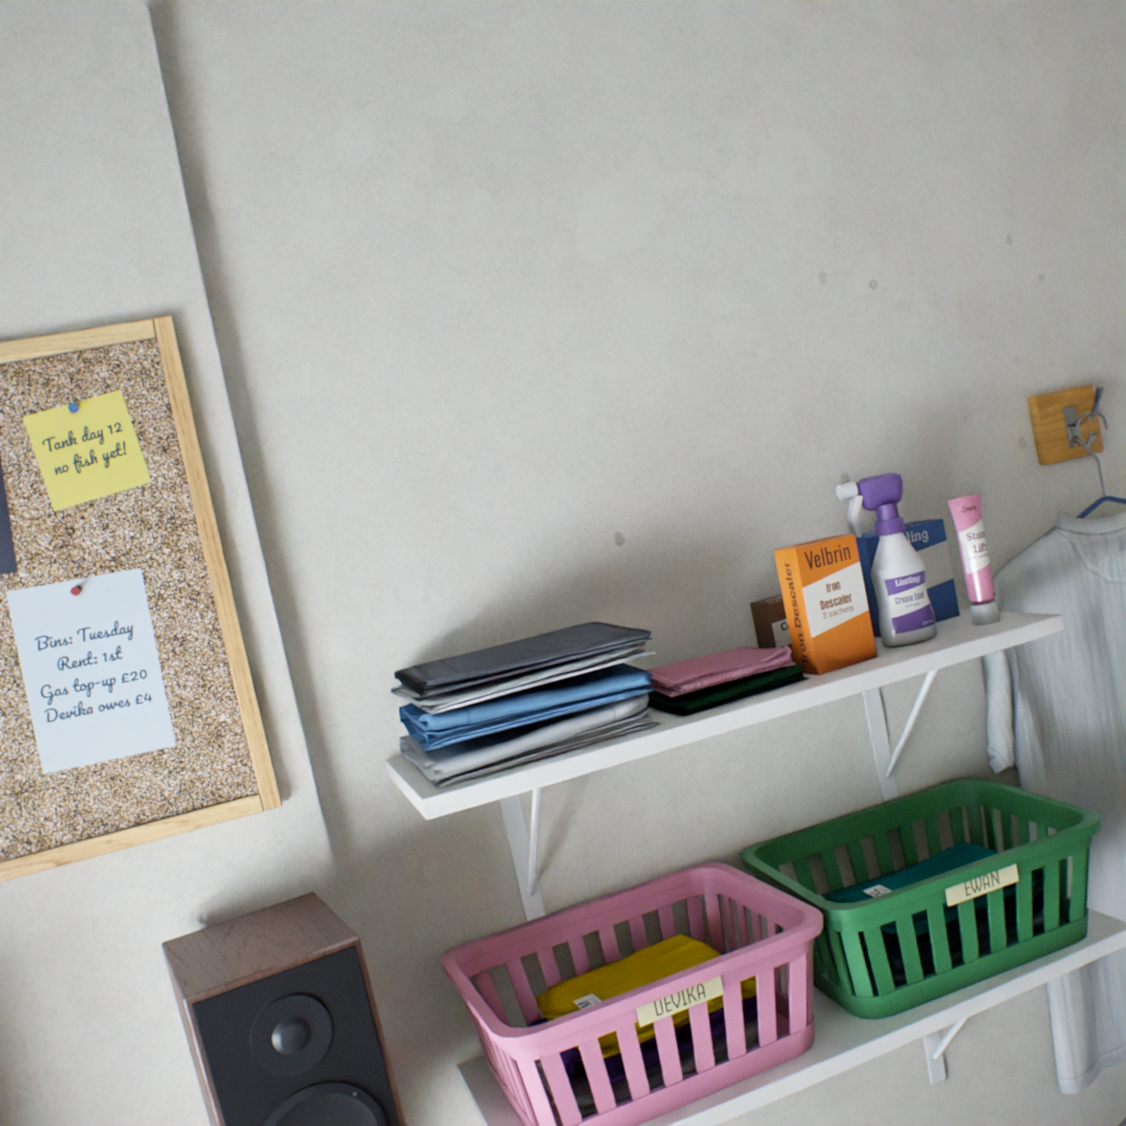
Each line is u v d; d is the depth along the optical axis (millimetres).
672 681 1101
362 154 1128
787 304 1294
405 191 1144
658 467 1242
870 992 1080
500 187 1177
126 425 1017
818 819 1316
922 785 1364
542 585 1199
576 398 1209
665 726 1032
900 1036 1058
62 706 1002
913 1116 1368
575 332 1208
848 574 1131
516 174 1183
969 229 1380
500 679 1038
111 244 1021
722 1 1263
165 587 1033
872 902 1053
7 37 986
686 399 1252
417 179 1148
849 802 1329
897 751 1302
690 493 1255
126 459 1018
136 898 1036
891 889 1221
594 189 1213
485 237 1173
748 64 1274
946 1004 1085
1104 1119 1475
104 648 1014
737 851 1280
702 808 1265
